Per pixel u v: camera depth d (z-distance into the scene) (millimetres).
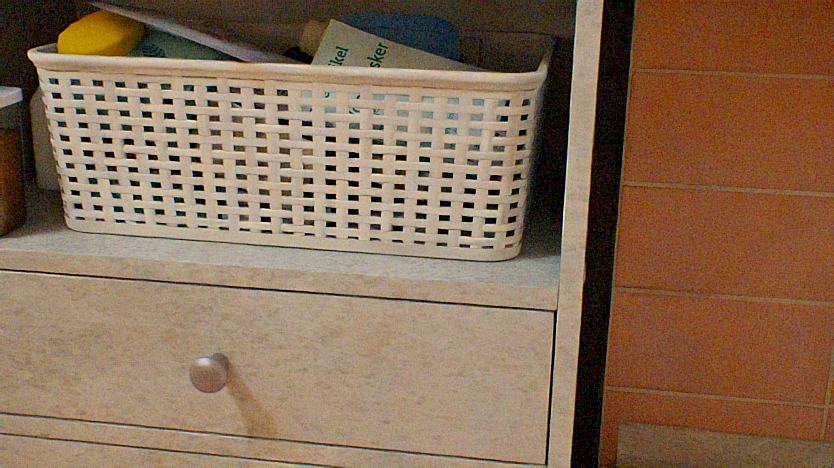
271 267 801
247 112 808
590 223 1106
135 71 810
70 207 870
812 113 890
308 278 798
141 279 827
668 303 963
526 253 844
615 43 1045
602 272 1120
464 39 994
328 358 817
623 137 940
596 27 706
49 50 860
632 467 990
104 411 865
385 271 797
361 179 812
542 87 846
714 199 926
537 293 772
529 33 1013
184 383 845
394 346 804
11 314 851
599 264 1118
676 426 999
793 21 871
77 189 860
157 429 863
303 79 789
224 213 844
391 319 798
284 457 850
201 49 860
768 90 890
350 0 1060
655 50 895
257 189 831
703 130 909
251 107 807
